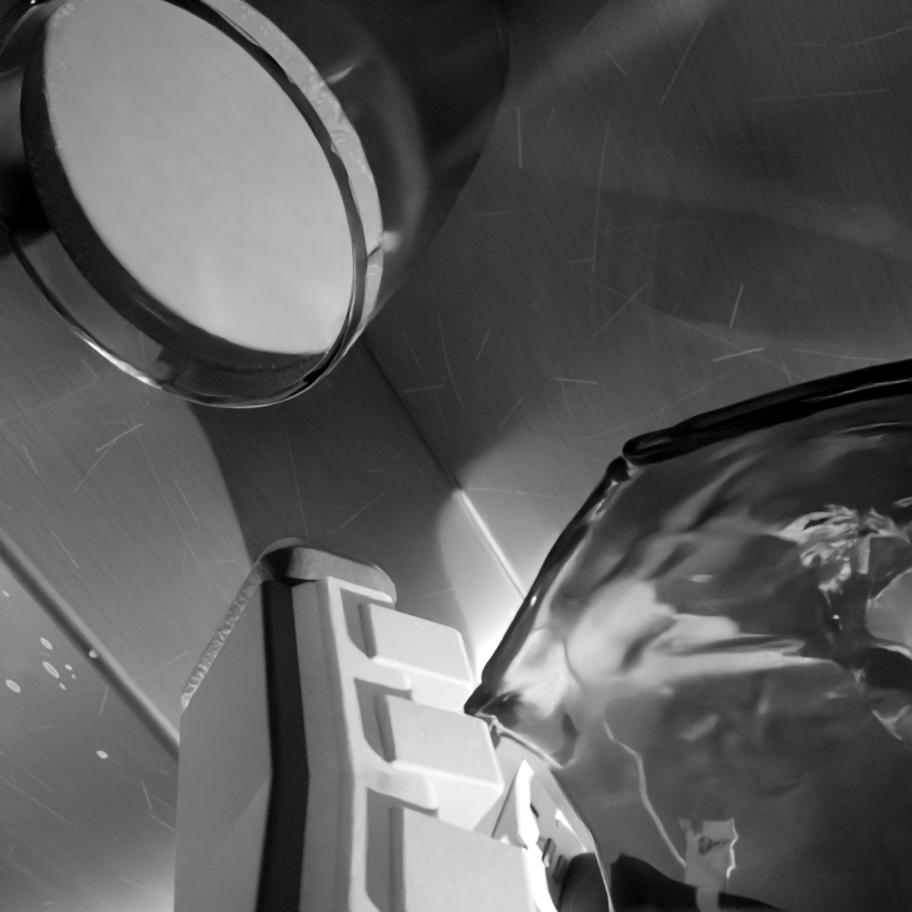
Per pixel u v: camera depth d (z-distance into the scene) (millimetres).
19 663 241
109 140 185
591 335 298
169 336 209
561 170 271
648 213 269
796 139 243
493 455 341
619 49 247
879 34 224
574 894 336
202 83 170
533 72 258
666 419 306
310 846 64
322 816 66
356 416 320
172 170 183
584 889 335
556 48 252
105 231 199
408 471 335
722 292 274
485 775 75
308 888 61
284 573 85
